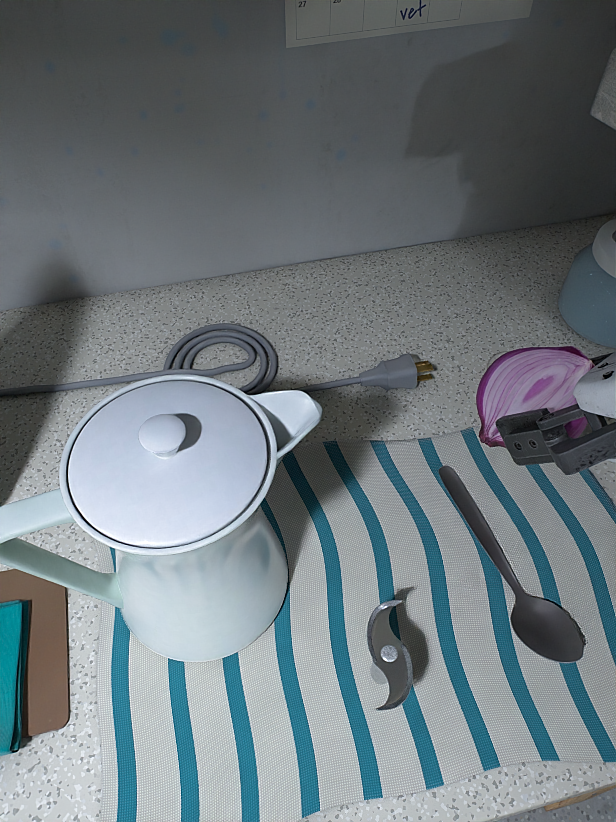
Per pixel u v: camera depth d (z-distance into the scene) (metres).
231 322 0.691
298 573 0.528
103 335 0.678
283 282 0.728
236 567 0.431
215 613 0.448
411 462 0.590
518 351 0.429
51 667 0.481
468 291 0.723
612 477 0.585
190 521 0.363
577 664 0.489
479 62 0.618
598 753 0.454
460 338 0.682
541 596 0.519
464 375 0.652
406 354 0.634
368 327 0.689
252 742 0.456
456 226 0.766
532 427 0.394
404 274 0.738
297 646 0.494
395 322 0.694
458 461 0.592
